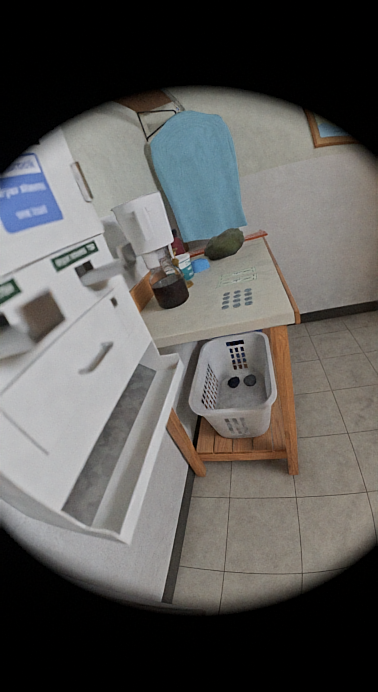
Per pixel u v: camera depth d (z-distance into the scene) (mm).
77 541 467
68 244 339
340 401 1263
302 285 1801
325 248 1607
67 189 345
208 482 1136
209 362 1376
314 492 940
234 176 1185
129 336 481
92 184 729
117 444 449
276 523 892
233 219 1324
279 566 758
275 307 602
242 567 794
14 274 256
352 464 974
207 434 1185
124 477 393
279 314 570
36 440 251
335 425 1159
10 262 244
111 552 553
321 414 1240
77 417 321
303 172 1350
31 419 250
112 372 412
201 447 1134
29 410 250
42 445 257
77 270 376
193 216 1344
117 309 450
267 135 1258
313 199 1435
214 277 972
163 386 570
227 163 1151
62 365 307
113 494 371
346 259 1623
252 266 938
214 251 1152
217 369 1444
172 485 950
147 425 480
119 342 441
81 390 333
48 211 304
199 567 836
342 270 1675
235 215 1311
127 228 664
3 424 220
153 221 655
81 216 374
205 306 751
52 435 273
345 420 1161
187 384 1306
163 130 1092
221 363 1454
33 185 278
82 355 346
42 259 299
